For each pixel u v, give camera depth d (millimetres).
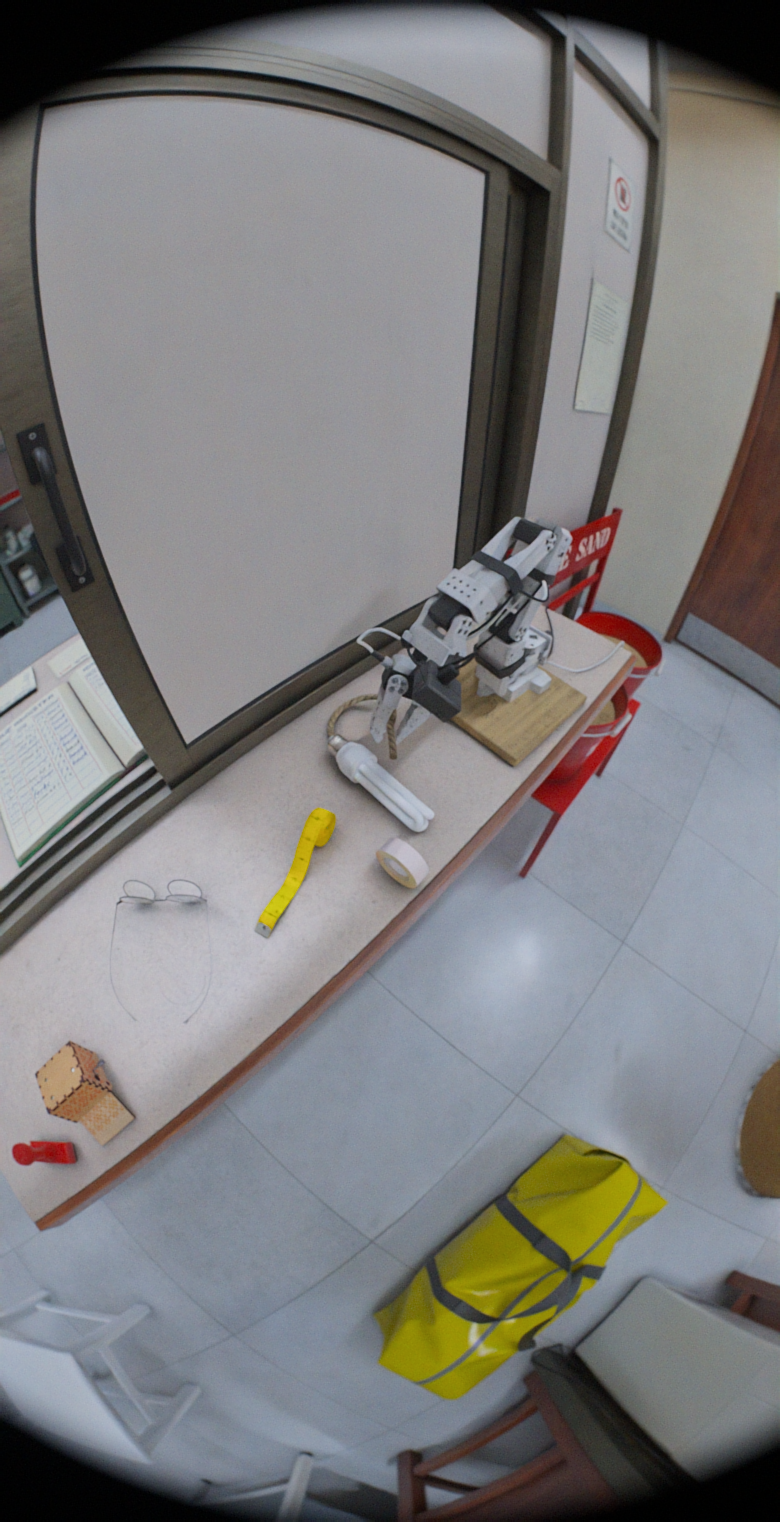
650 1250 612
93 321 137
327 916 419
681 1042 1041
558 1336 446
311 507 412
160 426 241
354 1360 405
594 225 303
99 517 253
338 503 435
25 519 2249
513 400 529
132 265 119
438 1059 1049
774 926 1260
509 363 478
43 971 342
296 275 207
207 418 266
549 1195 662
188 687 431
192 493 305
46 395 153
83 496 232
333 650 583
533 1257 502
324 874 448
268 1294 545
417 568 613
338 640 579
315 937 405
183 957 379
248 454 319
